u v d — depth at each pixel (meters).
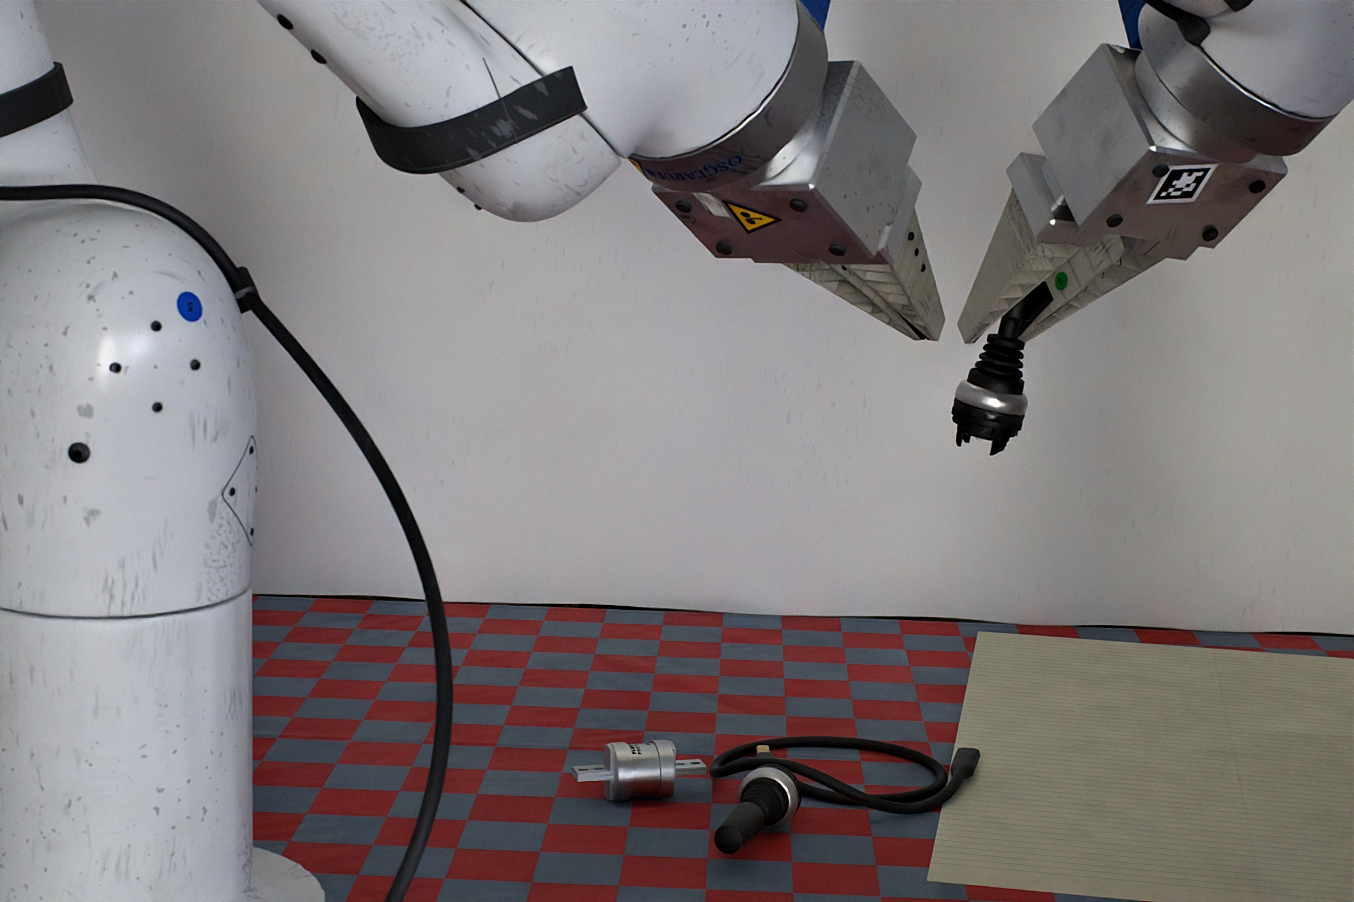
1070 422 1.475
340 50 0.654
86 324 0.600
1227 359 1.465
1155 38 0.782
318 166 1.471
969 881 1.020
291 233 1.476
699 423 1.486
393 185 1.469
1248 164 0.811
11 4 0.707
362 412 1.499
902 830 1.086
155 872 0.632
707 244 0.801
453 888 0.993
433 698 1.283
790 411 1.479
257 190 1.469
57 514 0.608
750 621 1.482
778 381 1.475
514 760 1.175
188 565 0.623
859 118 0.756
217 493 0.627
